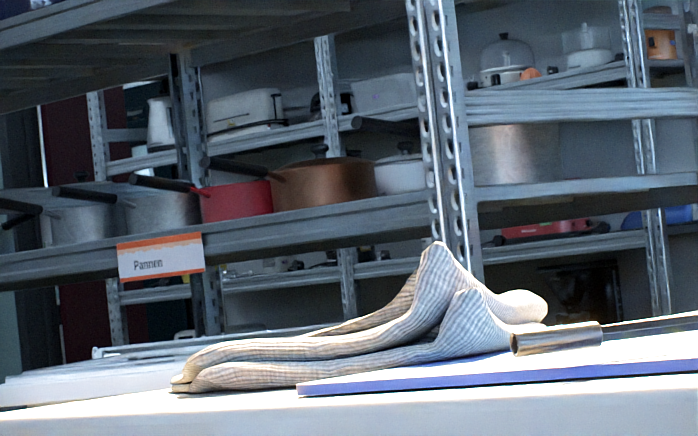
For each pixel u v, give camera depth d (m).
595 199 3.228
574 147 6.351
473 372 0.521
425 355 0.598
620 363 0.488
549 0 6.393
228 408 0.558
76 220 3.559
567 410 0.466
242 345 0.627
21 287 4.404
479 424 0.487
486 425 0.485
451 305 0.600
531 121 2.767
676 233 5.787
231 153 7.308
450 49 2.653
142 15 3.466
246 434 0.549
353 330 0.644
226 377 0.622
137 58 4.034
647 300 6.173
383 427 0.511
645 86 5.515
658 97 2.960
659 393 0.448
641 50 5.519
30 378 1.927
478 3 6.613
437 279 0.604
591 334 0.500
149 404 0.615
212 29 3.769
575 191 2.858
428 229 3.501
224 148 6.828
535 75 6.026
